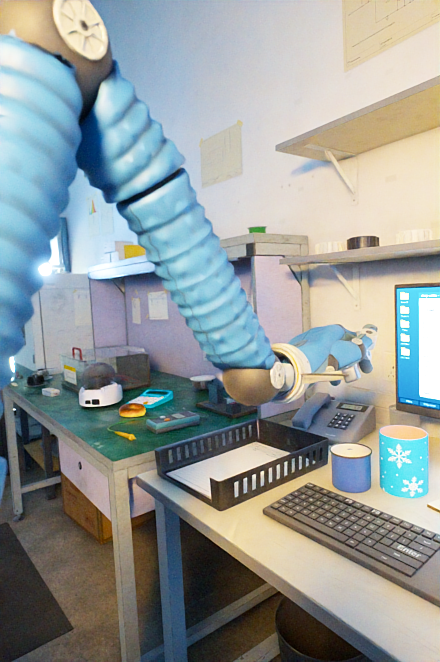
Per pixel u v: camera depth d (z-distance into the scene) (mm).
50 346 2559
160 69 2227
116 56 2611
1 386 295
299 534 769
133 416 1517
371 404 1361
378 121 1086
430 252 1080
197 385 1869
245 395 559
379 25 1253
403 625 554
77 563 1959
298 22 1489
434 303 1034
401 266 1267
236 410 1459
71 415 1584
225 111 1843
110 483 1148
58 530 2246
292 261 1269
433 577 620
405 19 1191
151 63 2293
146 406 1628
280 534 772
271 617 1582
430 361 1055
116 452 1188
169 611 1068
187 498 924
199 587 1761
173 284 480
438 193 1164
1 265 282
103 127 376
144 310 2494
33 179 304
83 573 1886
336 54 1380
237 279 514
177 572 1070
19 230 292
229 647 1458
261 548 733
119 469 1134
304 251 1512
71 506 2328
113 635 1533
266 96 1642
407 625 554
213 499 869
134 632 1180
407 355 1101
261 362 540
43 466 2643
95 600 1715
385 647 522
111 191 420
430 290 1039
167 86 2188
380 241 1315
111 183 408
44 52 318
